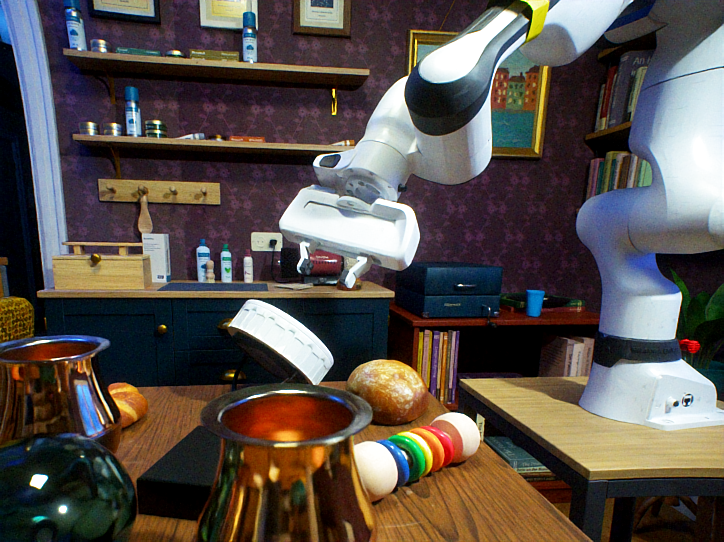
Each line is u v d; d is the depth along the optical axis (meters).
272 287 1.958
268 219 2.203
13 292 5.610
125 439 0.504
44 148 2.019
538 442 0.775
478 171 0.672
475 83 0.556
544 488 2.046
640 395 0.817
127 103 1.940
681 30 0.747
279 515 0.227
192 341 1.820
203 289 1.801
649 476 0.673
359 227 0.652
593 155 2.336
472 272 1.836
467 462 0.462
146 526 0.356
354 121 2.167
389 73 2.146
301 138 2.152
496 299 1.870
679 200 0.737
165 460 0.394
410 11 2.107
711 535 1.524
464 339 2.433
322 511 0.232
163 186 2.104
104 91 2.020
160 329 1.761
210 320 1.820
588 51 2.237
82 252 1.840
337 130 2.165
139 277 1.799
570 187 2.353
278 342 0.562
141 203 2.063
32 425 0.359
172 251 2.178
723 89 0.738
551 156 2.311
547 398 0.946
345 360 1.920
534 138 2.263
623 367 0.831
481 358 2.465
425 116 0.582
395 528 0.357
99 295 1.732
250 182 2.162
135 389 0.570
